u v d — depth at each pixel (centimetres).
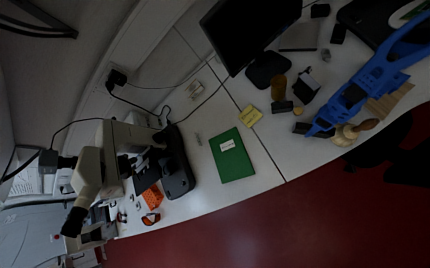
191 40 55.0
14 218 88.2
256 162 44.2
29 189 86.5
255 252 98.2
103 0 29.8
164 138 63.5
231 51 30.8
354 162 47.4
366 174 69.5
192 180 53.4
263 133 44.6
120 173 37.7
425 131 52.7
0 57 25.9
